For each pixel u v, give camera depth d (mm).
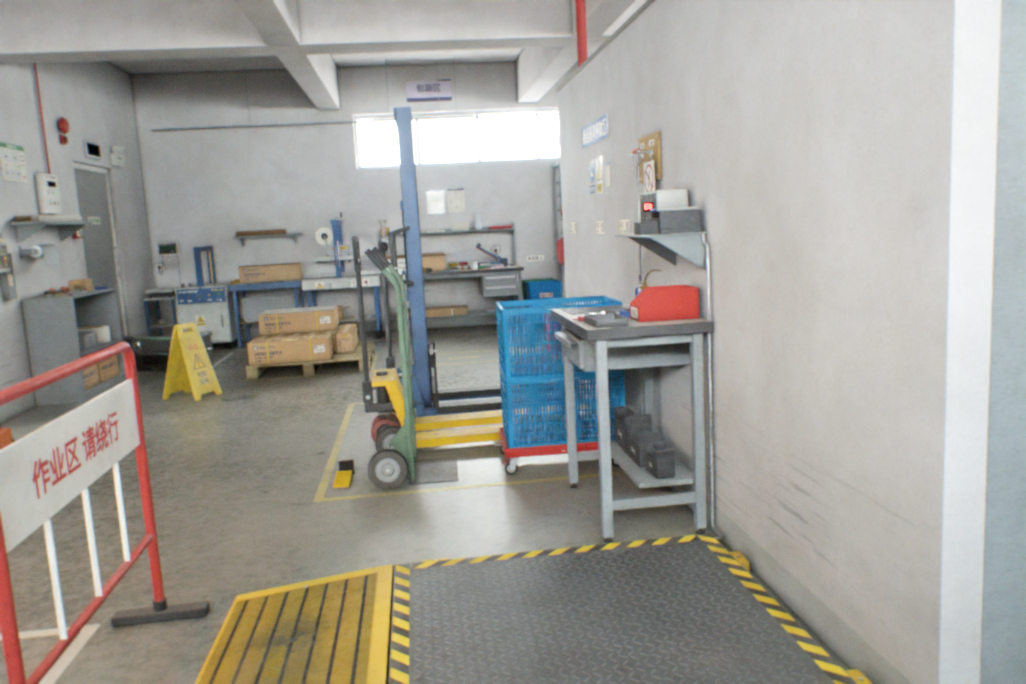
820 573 2363
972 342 1729
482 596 2649
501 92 10019
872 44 1916
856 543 2149
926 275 1775
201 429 5480
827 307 2214
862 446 2086
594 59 4673
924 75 1734
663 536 3217
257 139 9760
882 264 1939
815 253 2259
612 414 4381
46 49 6172
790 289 2426
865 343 2038
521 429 4080
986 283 1714
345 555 3202
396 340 9377
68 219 7045
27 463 1870
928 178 1745
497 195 10185
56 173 7320
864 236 2008
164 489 4190
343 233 10029
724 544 3107
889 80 1860
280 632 2555
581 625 2426
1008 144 1688
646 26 3651
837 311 2163
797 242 2360
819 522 2347
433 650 2329
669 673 2146
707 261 3051
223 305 9338
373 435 4736
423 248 10168
